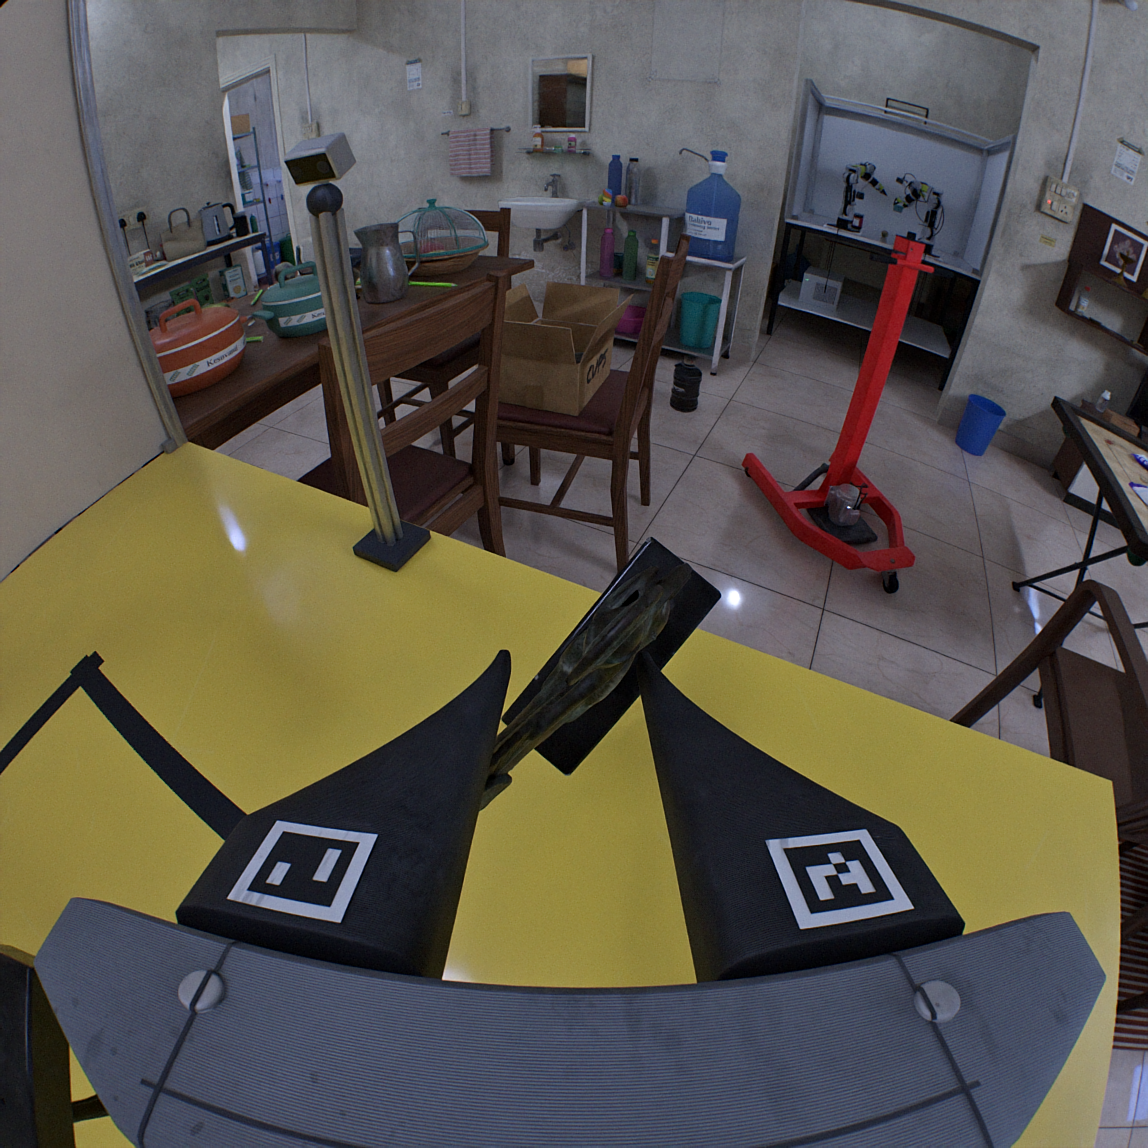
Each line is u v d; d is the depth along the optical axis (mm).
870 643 1449
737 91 1907
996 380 2224
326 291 355
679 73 1947
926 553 1746
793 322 3555
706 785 94
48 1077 92
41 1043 97
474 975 281
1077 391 1993
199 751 373
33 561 525
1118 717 755
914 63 2394
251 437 2206
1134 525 794
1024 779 365
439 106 2503
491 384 990
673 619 261
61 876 273
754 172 2167
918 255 1176
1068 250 1616
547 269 3036
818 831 78
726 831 81
